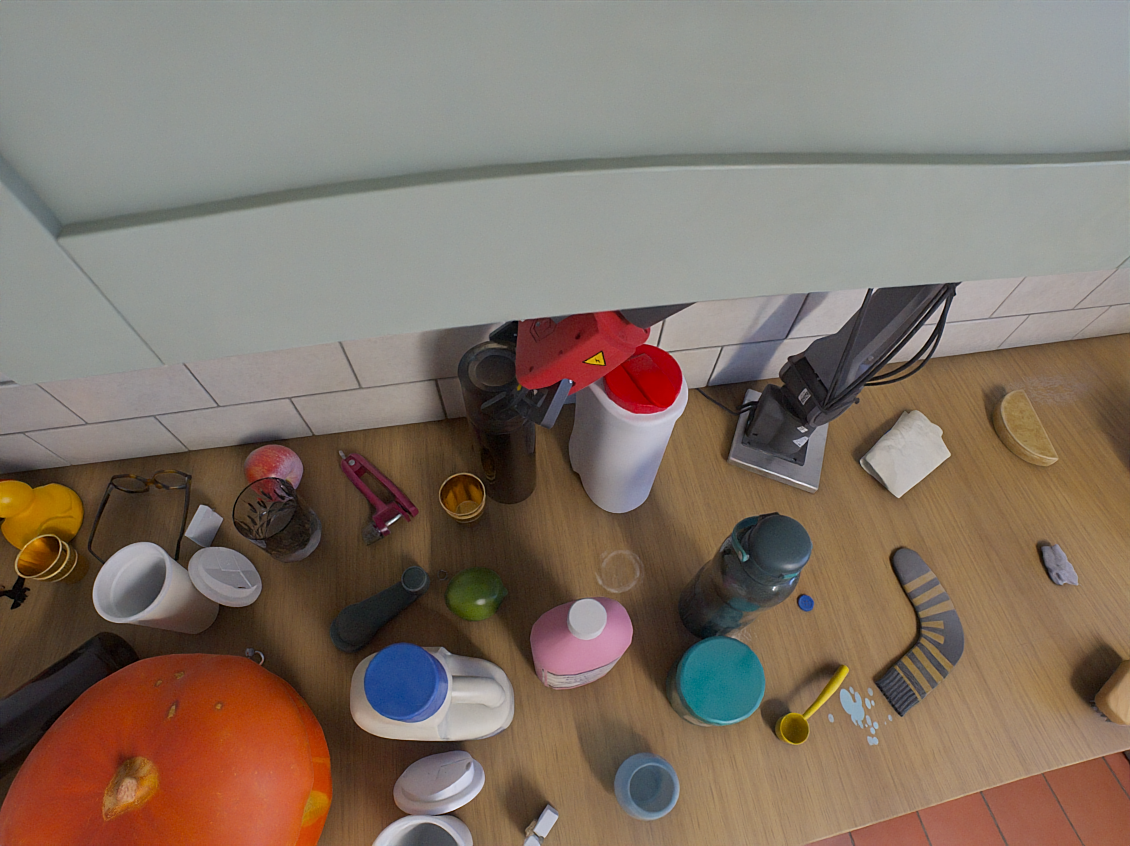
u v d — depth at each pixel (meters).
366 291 0.188
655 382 0.529
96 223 0.149
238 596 0.598
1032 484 0.757
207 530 0.671
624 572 0.682
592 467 0.670
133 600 0.556
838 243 0.205
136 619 0.499
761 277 0.216
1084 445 0.800
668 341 0.733
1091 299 0.821
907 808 0.525
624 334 0.432
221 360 0.614
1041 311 0.827
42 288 0.157
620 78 0.147
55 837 0.350
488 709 0.495
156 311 0.175
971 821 1.199
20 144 0.129
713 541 0.706
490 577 0.623
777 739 0.569
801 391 0.665
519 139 0.159
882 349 0.594
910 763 0.550
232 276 0.171
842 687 0.600
